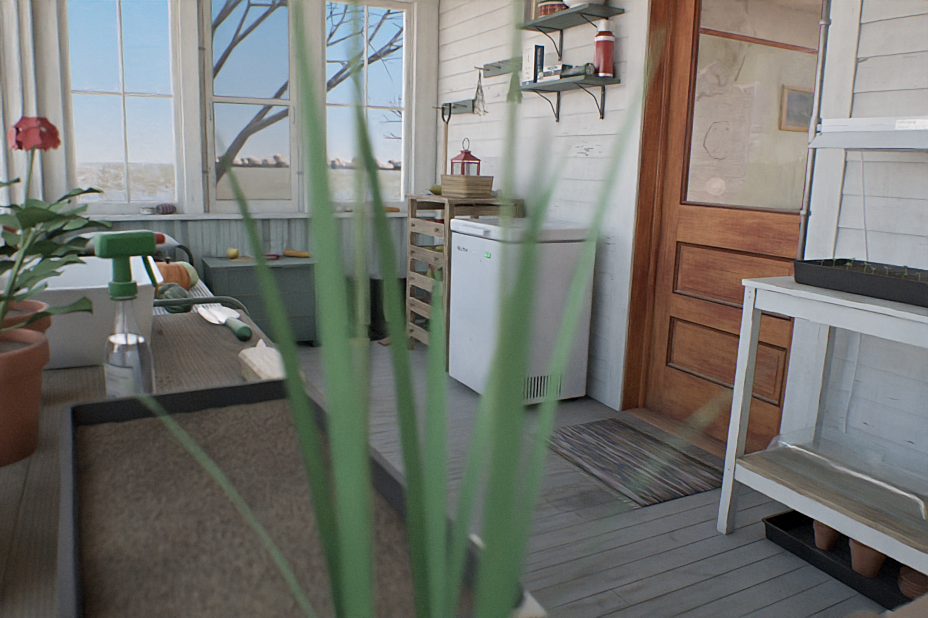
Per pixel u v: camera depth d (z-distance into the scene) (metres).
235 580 0.488
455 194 3.757
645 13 2.897
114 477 0.639
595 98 3.175
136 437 0.734
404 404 0.324
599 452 2.754
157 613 0.446
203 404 0.832
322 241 0.217
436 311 0.380
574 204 3.466
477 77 4.234
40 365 0.751
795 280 1.957
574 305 0.267
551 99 3.572
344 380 0.237
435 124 4.768
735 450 2.084
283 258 4.254
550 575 1.910
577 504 2.329
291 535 0.550
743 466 2.063
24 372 0.727
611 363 3.277
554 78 3.241
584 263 0.266
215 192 4.261
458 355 3.496
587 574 1.918
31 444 0.771
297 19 0.186
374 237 4.734
